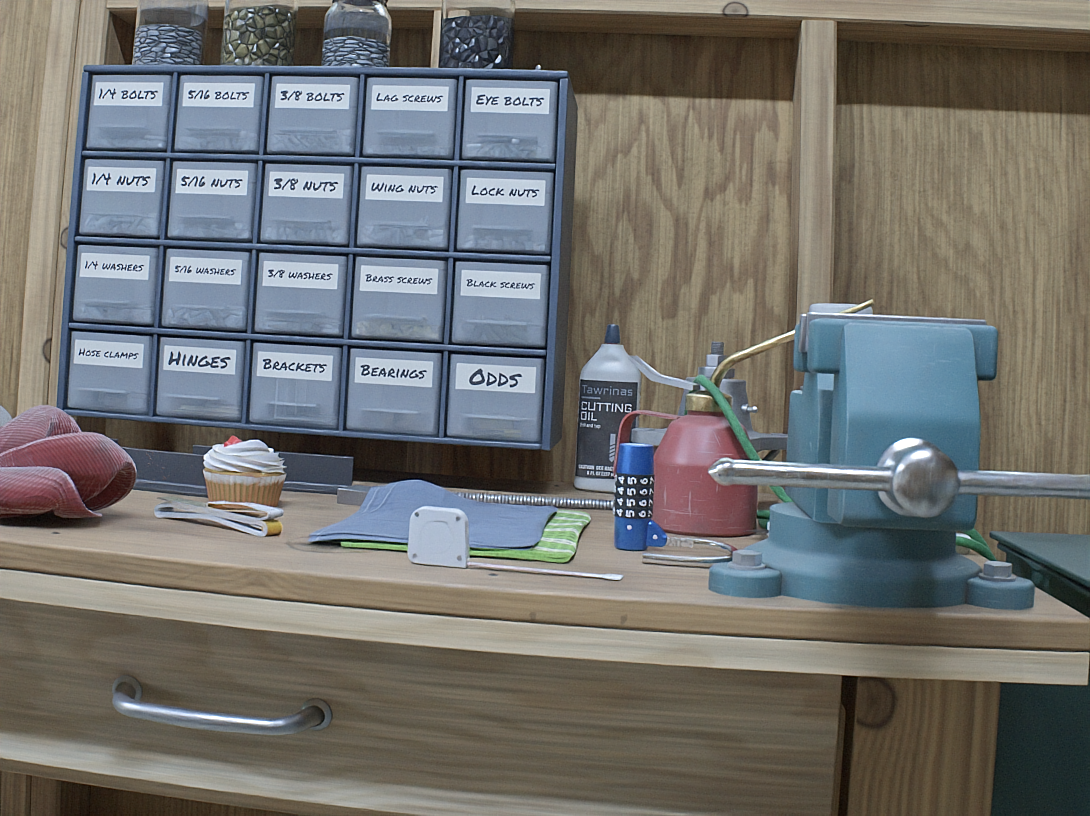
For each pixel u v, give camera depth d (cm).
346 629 70.2
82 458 80.6
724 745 72.0
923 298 135.6
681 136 140.8
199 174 121.4
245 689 76.3
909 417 61.8
